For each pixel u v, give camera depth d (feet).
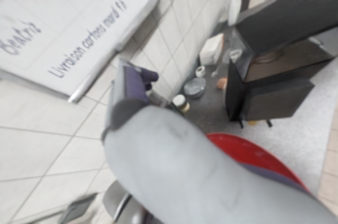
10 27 0.493
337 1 0.301
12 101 0.573
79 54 0.713
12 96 0.568
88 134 0.945
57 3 0.575
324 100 0.842
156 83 1.428
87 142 0.962
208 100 1.604
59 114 0.744
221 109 1.387
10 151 0.625
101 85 0.897
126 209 0.516
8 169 0.642
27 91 0.601
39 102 0.651
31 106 0.631
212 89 1.664
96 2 0.694
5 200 0.675
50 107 0.697
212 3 1.895
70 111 0.788
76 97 0.765
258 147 0.652
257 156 0.730
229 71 0.827
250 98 0.595
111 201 0.552
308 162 0.743
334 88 0.840
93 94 0.872
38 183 0.780
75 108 0.806
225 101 1.297
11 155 0.633
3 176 0.635
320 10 0.319
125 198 0.555
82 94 0.790
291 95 0.504
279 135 0.907
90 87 0.838
